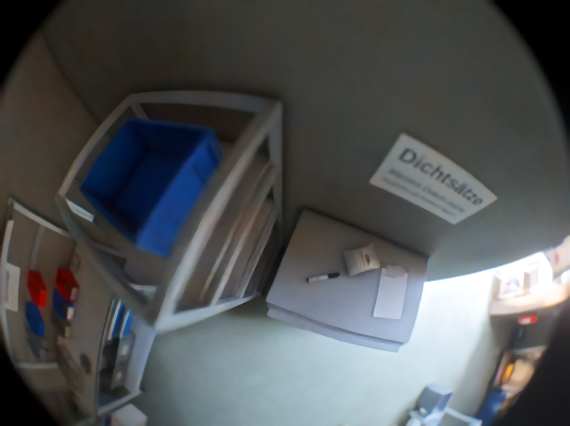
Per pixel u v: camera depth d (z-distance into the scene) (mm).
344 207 662
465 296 1350
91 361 515
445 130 229
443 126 226
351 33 176
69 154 658
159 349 1325
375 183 466
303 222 777
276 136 435
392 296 631
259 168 528
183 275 241
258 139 335
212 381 1223
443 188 341
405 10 97
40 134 357
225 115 470
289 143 485
